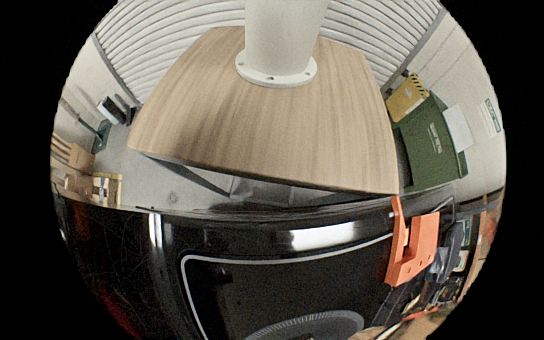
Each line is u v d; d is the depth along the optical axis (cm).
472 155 46.0
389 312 8.3
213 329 6.9
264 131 15.8
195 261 9.6
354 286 10.1
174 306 6.9
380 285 10.1
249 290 9.4
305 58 15.7
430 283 9.3
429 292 8.4
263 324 8.1
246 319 8.1
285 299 9.4
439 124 66.7
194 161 14.1
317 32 12.2
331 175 15.3
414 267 8.8
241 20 56.1
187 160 14.0
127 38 29.4
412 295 8.9
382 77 93.4
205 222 10.9
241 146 15.1
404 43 51.2
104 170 81.8
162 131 14.5
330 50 23.6
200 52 19.6
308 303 9.4
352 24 53.6
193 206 92.5
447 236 9.1
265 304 9.0
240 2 42.6
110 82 56.2
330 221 12.0
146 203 85.7
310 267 10.6
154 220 9.6
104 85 52.8
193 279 8.9
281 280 10.0
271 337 7.3
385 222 12.4
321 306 9.3
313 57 21.6
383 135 18.1
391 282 9.0
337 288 10.0
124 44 31.9
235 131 15.5
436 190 15.2
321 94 18.6
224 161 14.4
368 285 10.1
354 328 7.8
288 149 15.5
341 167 15.7
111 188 73.5
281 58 14.6
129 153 94.2
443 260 7.7
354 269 10.8
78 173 47.3
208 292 8.7
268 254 10.6
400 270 8.7
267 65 15.8
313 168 15.3
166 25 40.6
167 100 15.8
